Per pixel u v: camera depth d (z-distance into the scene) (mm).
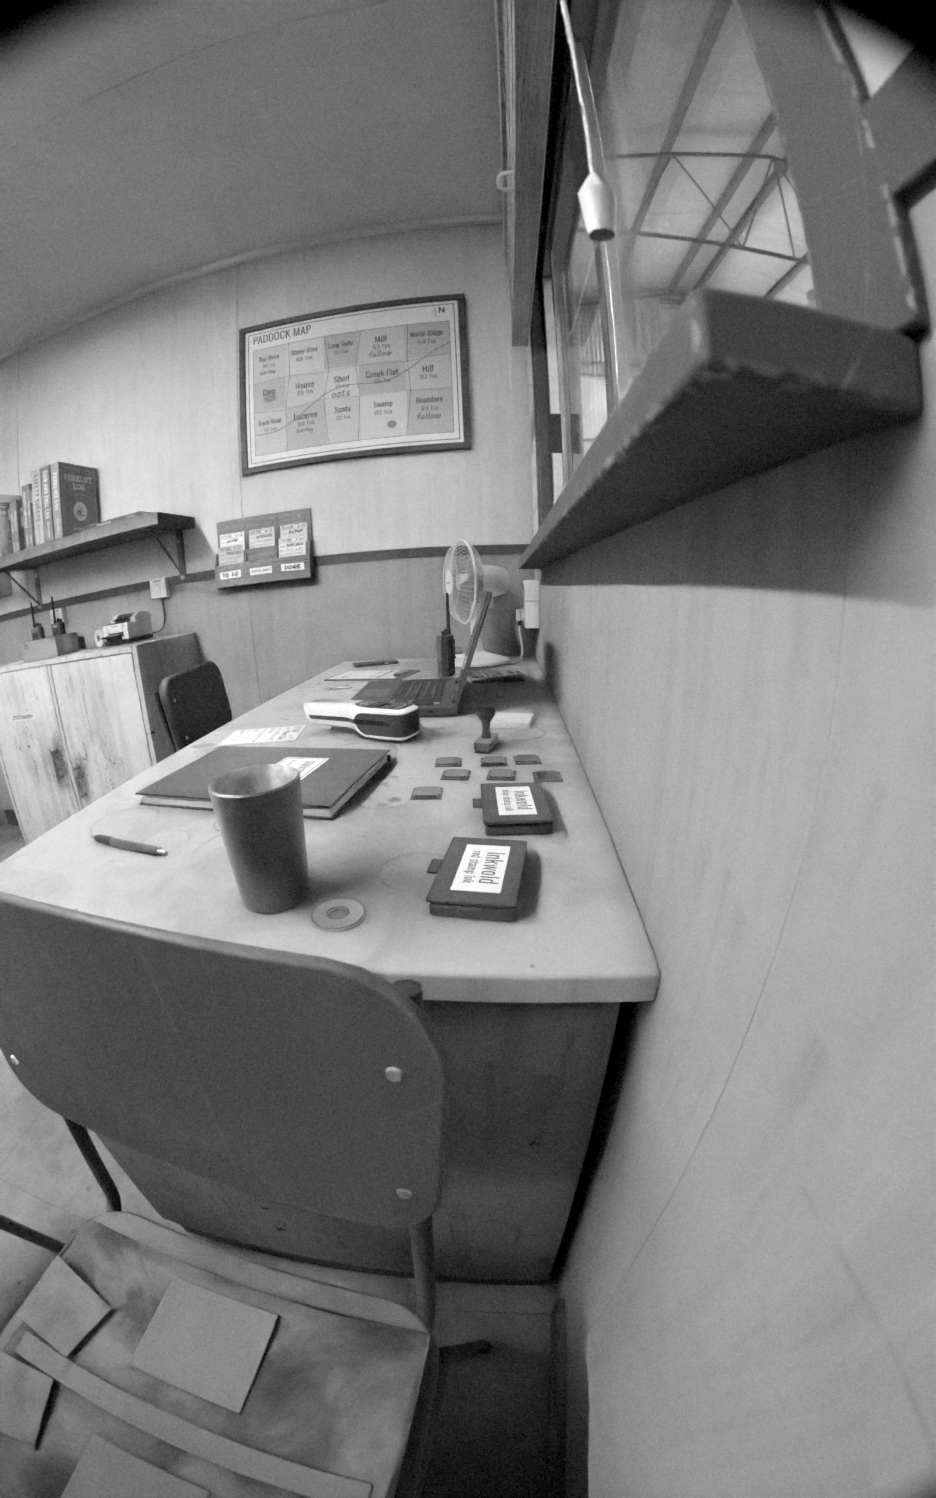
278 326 1489
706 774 272
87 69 353
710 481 202
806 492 148
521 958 366
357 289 1429
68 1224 662
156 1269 324
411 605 1863
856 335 78
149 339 1521
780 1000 177
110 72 389
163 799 656
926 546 95
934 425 81
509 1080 418
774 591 183
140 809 651
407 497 1720
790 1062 161
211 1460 174
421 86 646
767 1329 120
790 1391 91
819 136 62
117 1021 276
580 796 638
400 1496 175
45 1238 441
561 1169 469
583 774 709
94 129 553
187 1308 294
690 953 287
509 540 1744
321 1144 263
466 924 408
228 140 753
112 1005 273
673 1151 270
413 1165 253
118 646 1690
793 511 159
